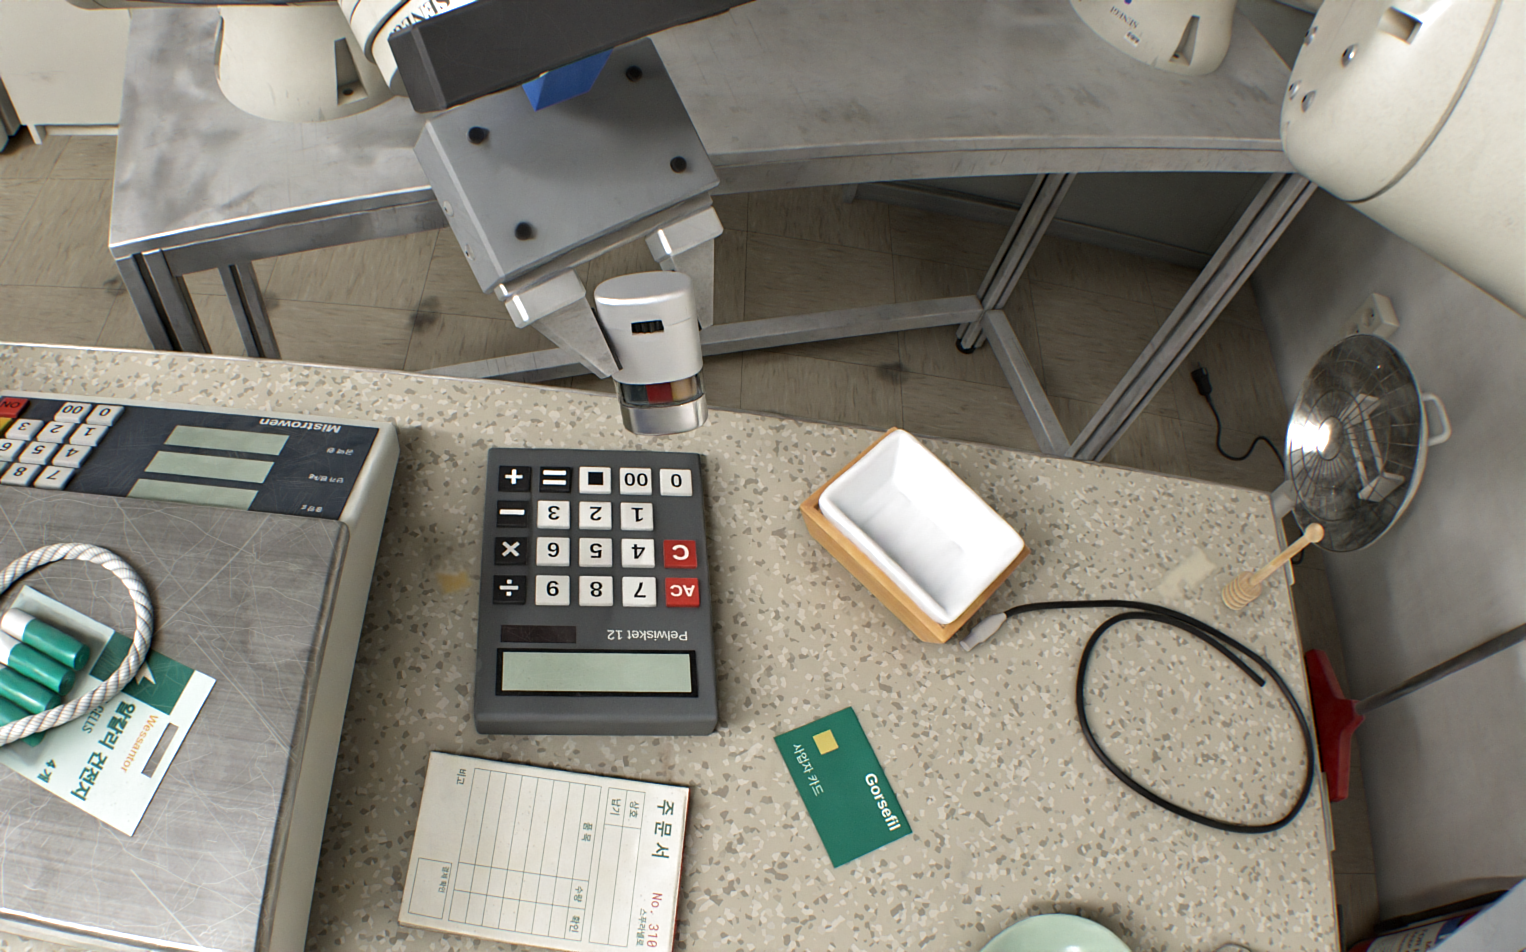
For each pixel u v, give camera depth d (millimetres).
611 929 566
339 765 598
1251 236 1165
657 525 665
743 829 606
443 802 586
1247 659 690
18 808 450
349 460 614
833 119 892
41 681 467
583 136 361
